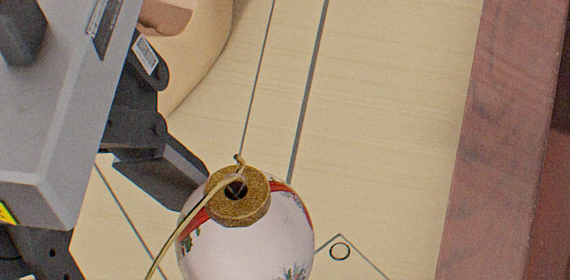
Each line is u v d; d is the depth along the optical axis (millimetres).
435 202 658
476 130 652
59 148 227
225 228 363
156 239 646
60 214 232
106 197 651
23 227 303
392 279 645
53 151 224
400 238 652
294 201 380
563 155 1278
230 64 676
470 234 635
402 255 649
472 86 659
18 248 308
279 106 670
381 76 677
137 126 367
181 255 371
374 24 686
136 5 267
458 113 673
